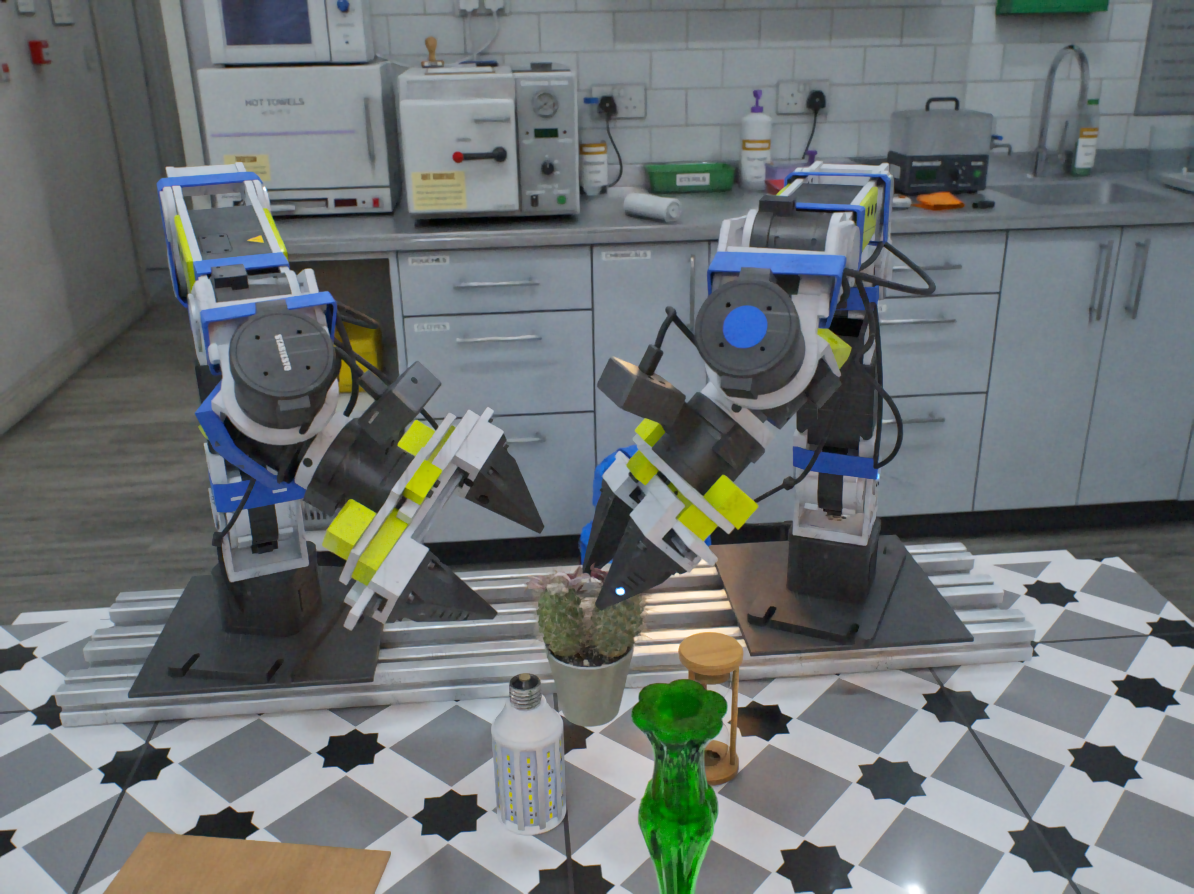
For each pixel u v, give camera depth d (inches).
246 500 38.67
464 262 97.12
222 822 35.53
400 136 114.57
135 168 236.07
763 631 42.52
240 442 27.94
